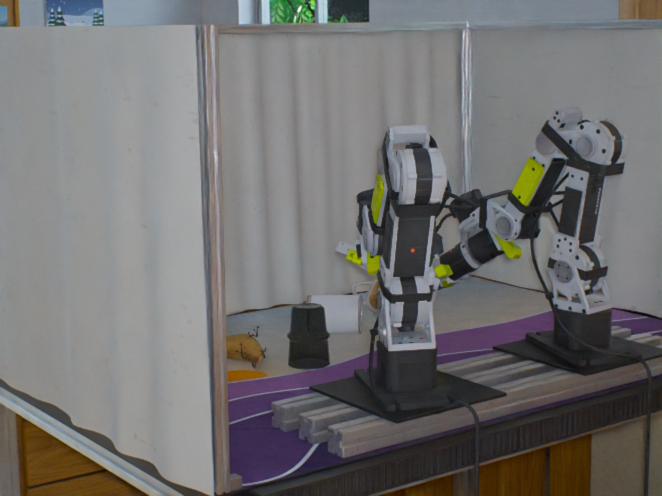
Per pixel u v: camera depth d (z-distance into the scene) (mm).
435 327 2627
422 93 3016
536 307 2798
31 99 2036
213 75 1616
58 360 2083
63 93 1921
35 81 2018
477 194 2398
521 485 3541
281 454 1865
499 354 2258
